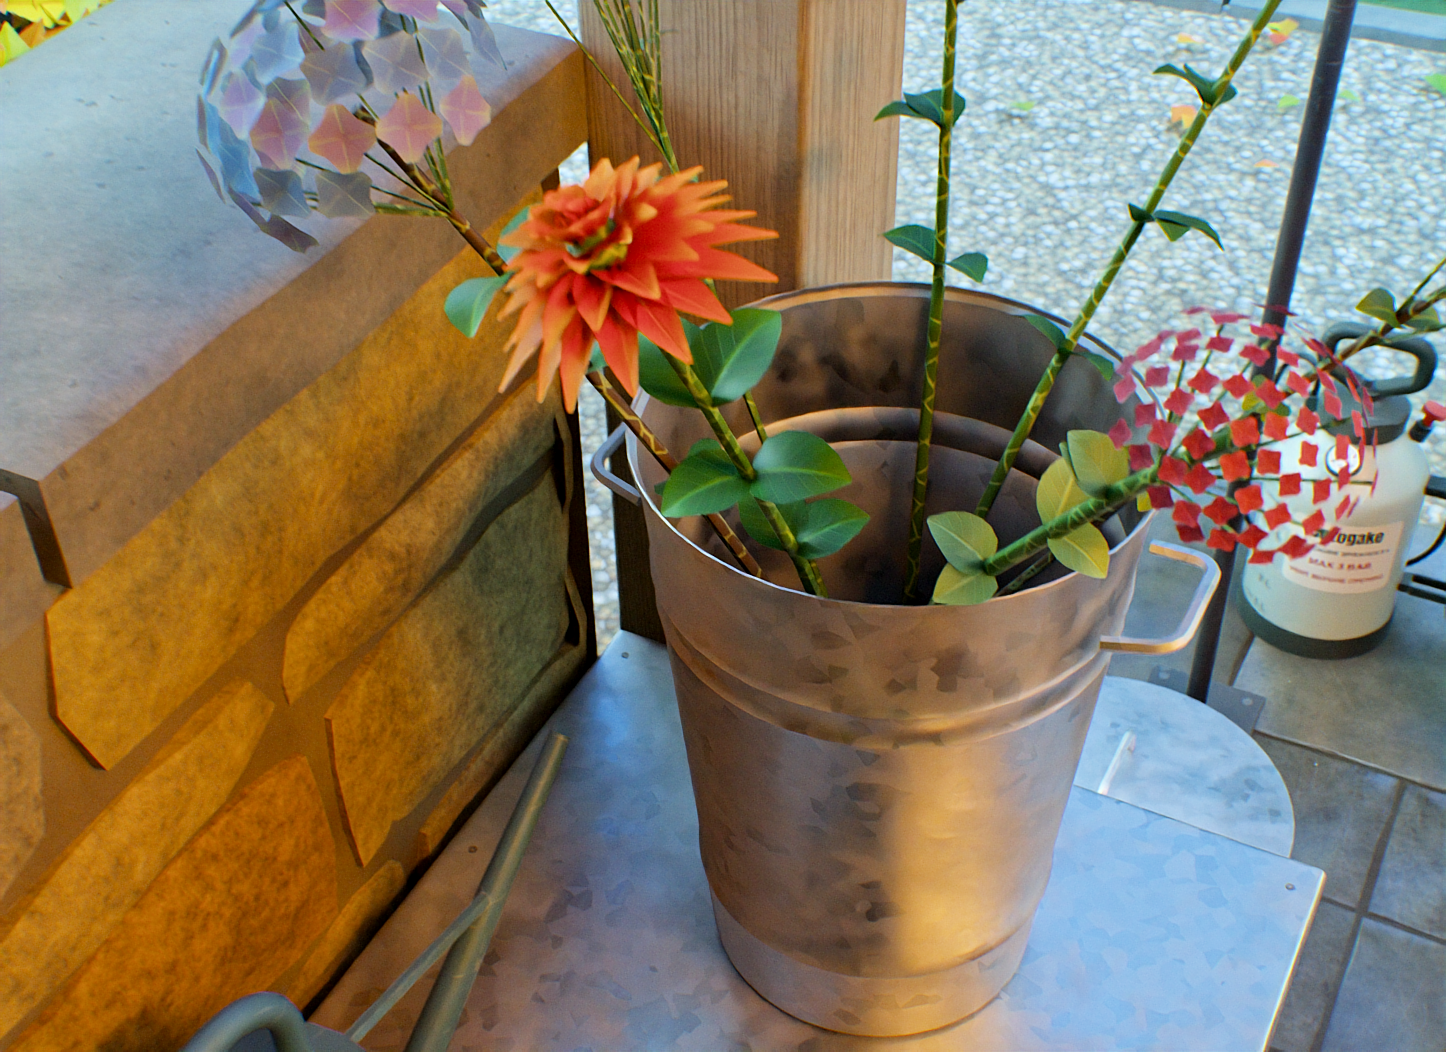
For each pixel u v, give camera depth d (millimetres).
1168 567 2632
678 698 927
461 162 928
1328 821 2288
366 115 738
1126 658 2499
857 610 767
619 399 825
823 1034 1005
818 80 962
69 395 762
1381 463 2333
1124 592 845
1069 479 711
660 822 1115
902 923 927
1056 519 701
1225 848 1095
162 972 908
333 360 877
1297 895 1070
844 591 1046
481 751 1161
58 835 827
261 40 695
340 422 911
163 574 824
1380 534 2363
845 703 816
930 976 964
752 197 1006
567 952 1047
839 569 1037
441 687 1071
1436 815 2294
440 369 986
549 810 1124
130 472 776
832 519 762
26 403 758
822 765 849
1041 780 887
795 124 967
